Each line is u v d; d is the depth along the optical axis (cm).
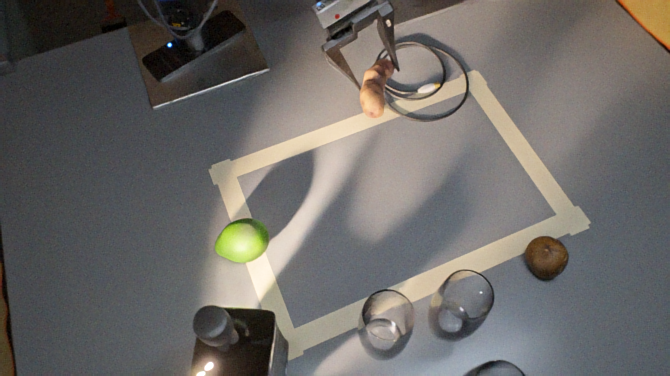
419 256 75.5
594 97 88.4
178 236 78.5
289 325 71.2
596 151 83.1
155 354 70.0
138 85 93.6
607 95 88.5
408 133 86.2
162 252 77.3
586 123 85.8
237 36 97.1
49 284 75.5
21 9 207.5
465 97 88.8
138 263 76.6
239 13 100.6
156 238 78.5
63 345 71.1
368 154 84.5
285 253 76.5
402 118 87.8
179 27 84.7
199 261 76.4
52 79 95.1
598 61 92.3
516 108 87.9
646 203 78.3
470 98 89.3
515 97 89.0
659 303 70.8
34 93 93.6
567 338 69.0
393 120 87.6
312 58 95.2
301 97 90.8
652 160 81.9
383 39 77.9
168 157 85.7
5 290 149.2
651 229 76.2
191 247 77.6
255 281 74.5
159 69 92.9
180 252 77.2
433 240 76.6
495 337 69.4
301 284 74.1
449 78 91.7
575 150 83.3
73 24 202.1
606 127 85.3
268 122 88.4
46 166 85.7
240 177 83.2
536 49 94.2
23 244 78.9
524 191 80.0
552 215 77.9
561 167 81.9
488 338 69.4
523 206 78.8
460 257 75.1
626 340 68.6
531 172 81.6
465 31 97.1
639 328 69.3
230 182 82.8
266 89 92.0
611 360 67.4
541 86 90.0
